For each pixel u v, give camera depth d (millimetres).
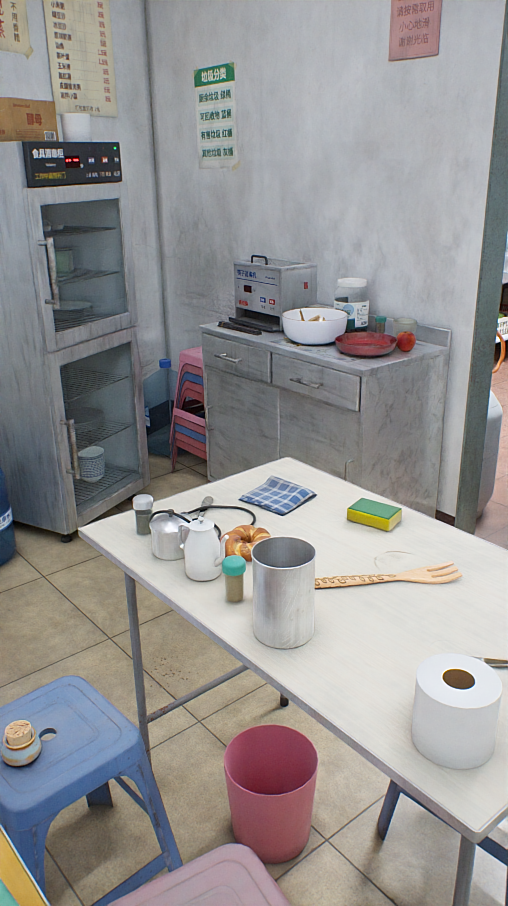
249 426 2967
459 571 1386
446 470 2808
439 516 2894
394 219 2698
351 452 2565
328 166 2878
